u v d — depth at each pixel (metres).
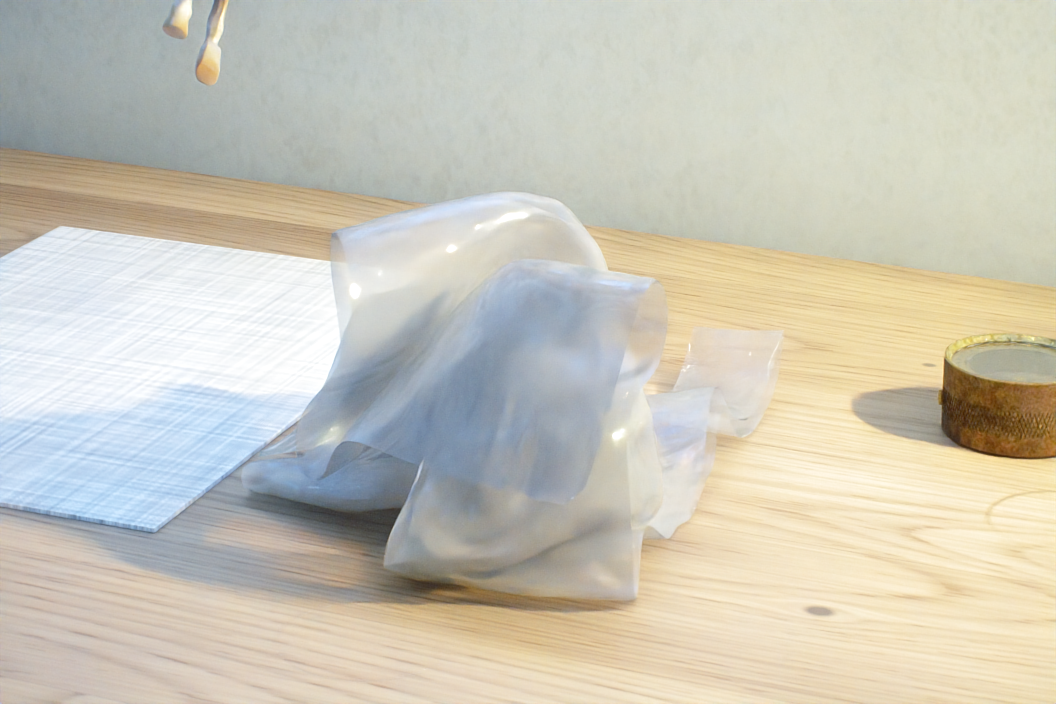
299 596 0.969
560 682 0.908
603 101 1.408
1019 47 1.321
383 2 1.446
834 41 1.355
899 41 1.343
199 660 0.920
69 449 1.095
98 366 1.189
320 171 1.478
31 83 1.538
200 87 1.497
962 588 0.984
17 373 1.179
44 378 1.174
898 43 1.343
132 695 0.894
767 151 1.379
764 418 1.145
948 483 1.079
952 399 1.120
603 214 1.419
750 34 1.371
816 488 1.072
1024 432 1.102
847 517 1.045
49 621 0.947
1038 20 1.315
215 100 1.495
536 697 0.897
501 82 1.428
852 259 1.372
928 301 1.296
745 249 1.371
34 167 1.497
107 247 1.353
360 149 1.467
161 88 1.507
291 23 1.469
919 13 1.336
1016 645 0.939
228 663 0.918
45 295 1.281
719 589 0.980
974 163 1.339
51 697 0.892
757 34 1.370
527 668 0.917
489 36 1.426
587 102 1.412
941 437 1.126
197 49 1.494
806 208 1.376
